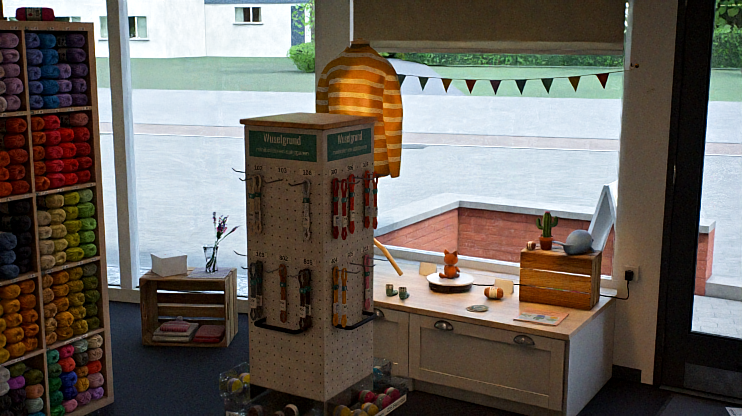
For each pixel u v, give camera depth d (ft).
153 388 14.953
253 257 8.148
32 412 13.101
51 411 13.346
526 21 15.249
